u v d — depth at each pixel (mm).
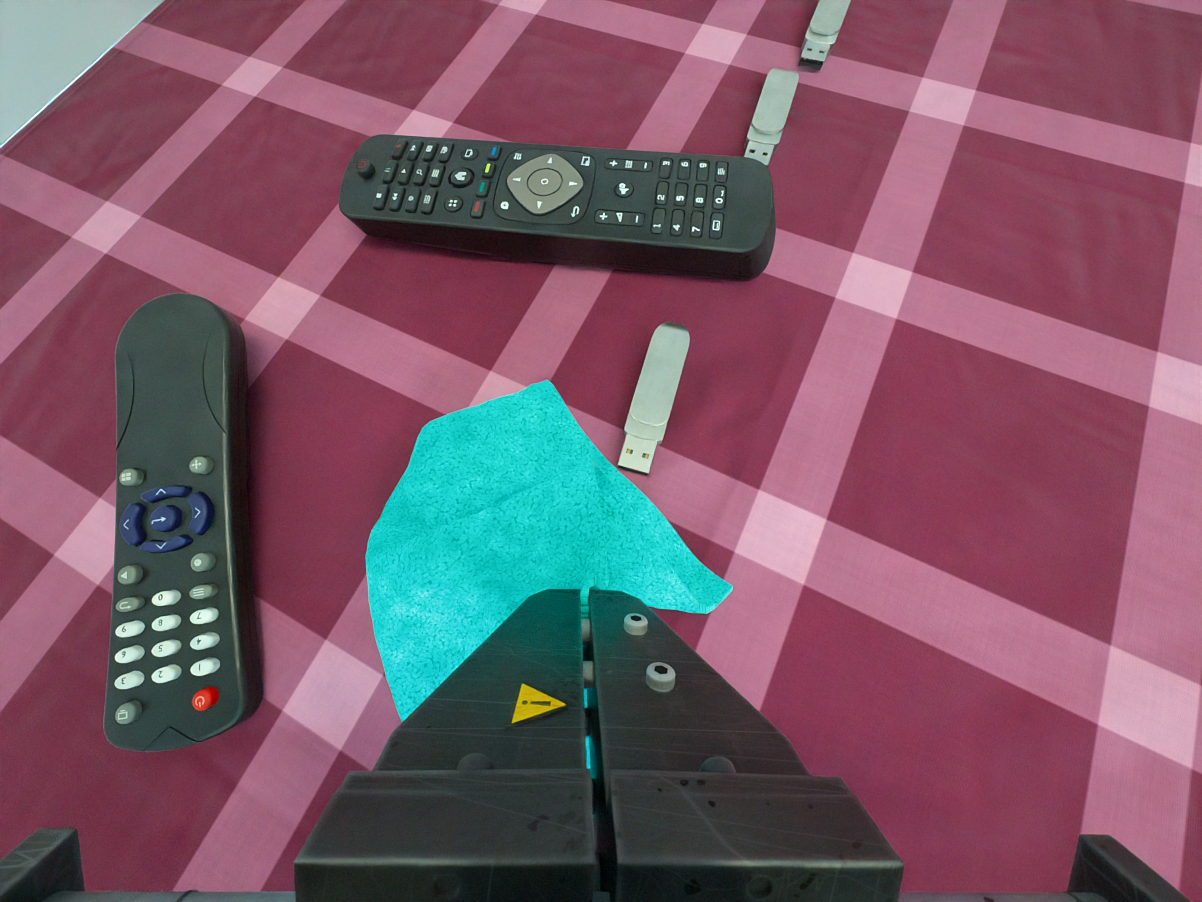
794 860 52
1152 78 213
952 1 237
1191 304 176
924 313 182
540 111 231
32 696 158
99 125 249
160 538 153
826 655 146
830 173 207
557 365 185
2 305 213
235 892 57
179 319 168
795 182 207
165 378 164
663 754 74
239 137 239
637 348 185
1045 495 158
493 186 188
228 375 165
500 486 159
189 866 139
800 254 195
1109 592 147
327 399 187
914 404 171
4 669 161
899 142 210
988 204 197
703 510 163
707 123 221
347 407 185
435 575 132
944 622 147
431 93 240
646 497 159
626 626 112
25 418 193
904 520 158
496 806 57
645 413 167
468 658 99
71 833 57
